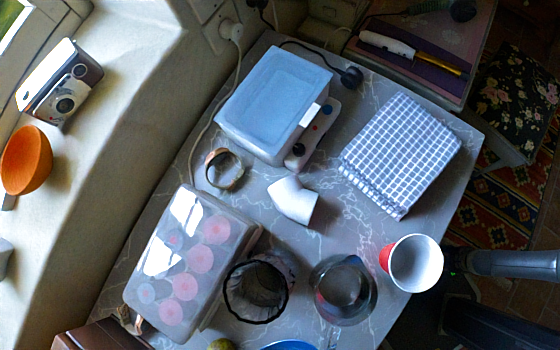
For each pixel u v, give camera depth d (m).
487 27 0.567
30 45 0.363
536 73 0.782
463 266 0.636
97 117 0.372
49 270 0.366
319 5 0.599
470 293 0.910
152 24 0.384
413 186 0.363
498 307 1.082
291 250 0.452
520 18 1.266
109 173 0.401
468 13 0.531
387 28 0.606
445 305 0.912
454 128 0.432
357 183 0.429
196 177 0.501
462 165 0.420
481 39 0.565
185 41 0.385
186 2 0.336
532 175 1.133
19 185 0.353
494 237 1.137
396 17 0.616
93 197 0.393
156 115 0.430
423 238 0.325
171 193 0.506
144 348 0.451
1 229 0.385
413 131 0.379
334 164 0.461
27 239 0.367
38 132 0.326
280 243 0.457
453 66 0.504
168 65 0.387
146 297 0.381
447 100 0.561
